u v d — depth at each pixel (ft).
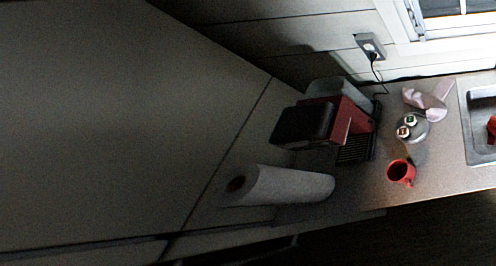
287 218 1.825
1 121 0.853
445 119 2.430
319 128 1.440
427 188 1.969
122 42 1.195
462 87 2.715
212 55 1.627
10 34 0.895
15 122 0.879
